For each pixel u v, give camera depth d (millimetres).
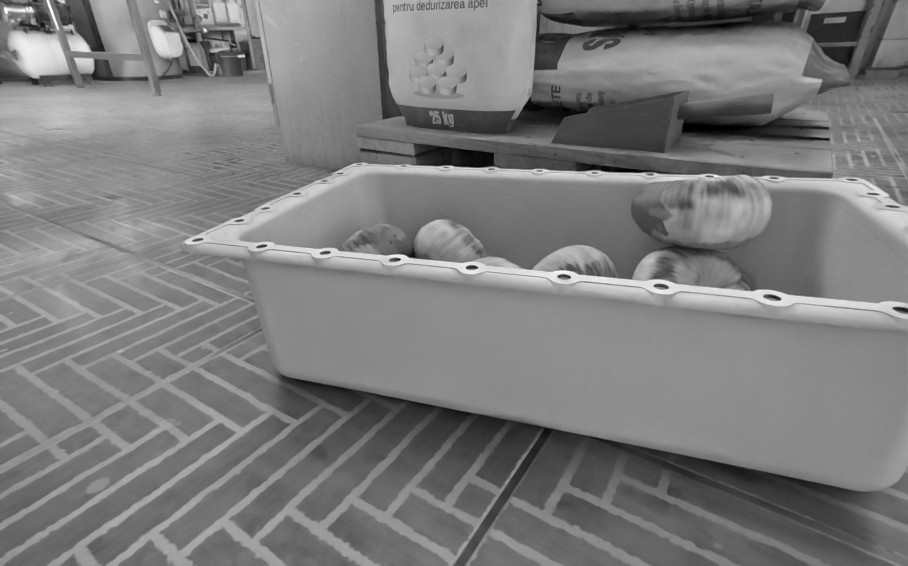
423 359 403
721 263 471
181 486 374
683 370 333
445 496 361
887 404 300
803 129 856
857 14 3021
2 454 408
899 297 357
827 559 318
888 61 3209
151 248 801
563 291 309
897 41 3157
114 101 2679
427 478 376
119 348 542
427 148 967
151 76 2868
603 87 860
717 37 786
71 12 3798
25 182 1174
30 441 420
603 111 732
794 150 712
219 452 403
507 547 325
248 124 1953
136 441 416
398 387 427
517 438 412
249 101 2668
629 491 363
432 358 400
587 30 1986
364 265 354
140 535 338
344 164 1232
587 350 350
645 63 817
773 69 729
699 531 334
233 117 2130
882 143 1423
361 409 447
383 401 456
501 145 826
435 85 873
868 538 331
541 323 352
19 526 348
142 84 3668
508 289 349
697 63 777
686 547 324
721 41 777
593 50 866
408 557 319
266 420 436
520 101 854
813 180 490
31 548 333
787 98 739
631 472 379
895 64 3198
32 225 904
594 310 334
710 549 323
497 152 836
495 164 846
